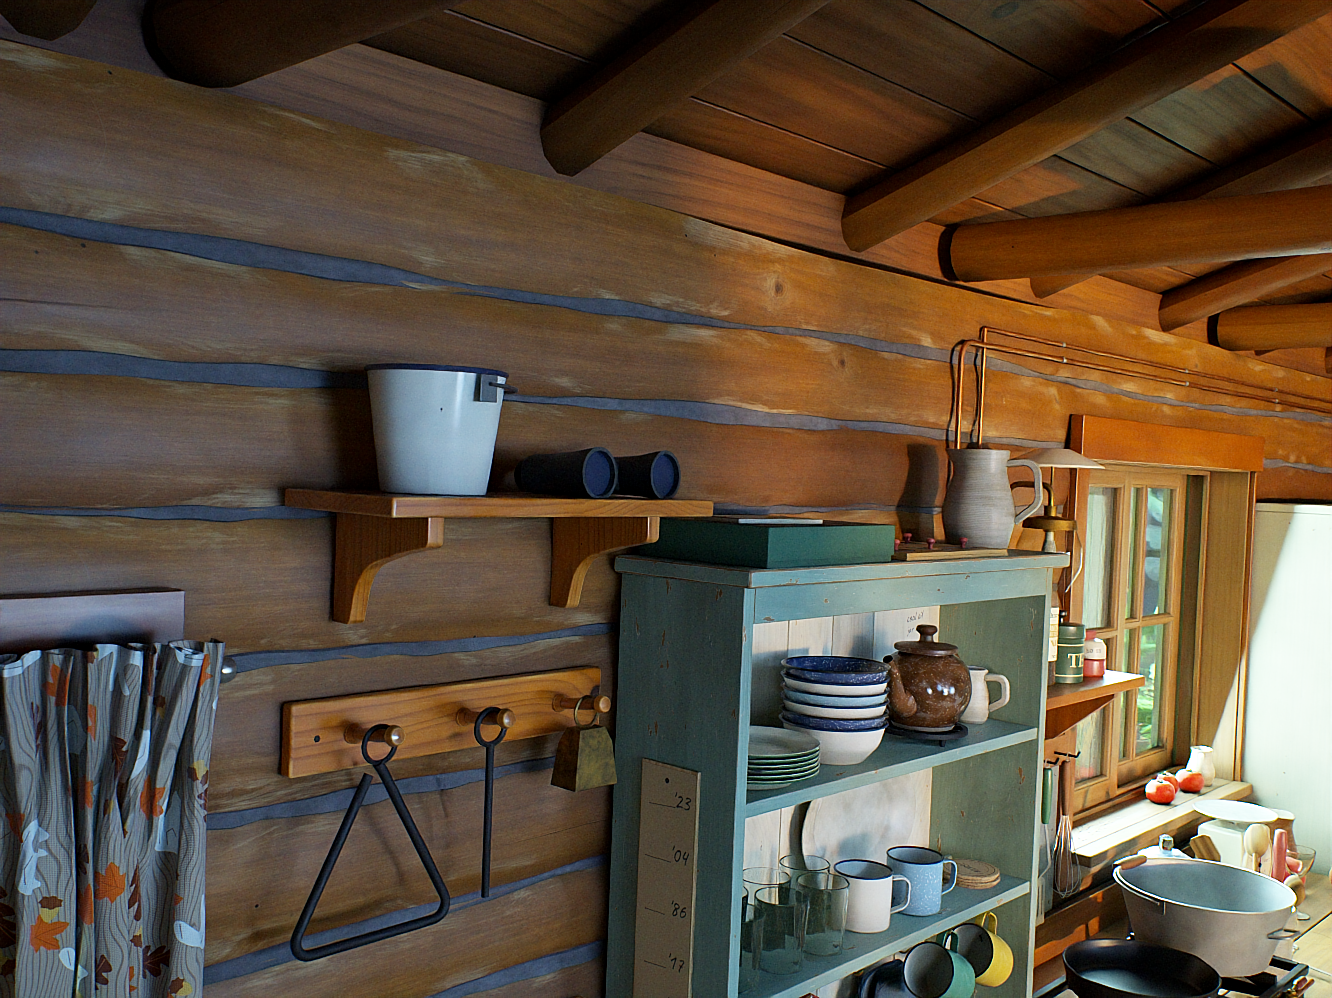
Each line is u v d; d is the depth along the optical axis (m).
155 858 1.114
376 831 1.372
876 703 1.700
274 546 1.270
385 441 1.231
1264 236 1.896
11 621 1.056
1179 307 2.971
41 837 1.020
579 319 1.555
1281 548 3.239
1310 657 3.190
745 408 1.798
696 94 1.672
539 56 1.511
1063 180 2.218
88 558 1.131
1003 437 2.352
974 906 1.906
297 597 1.288
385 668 1.374
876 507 2.061
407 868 1.402
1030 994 2.046
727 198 1.855
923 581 1.749
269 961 1.292
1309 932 2.736
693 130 1.768
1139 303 2.923
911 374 2.099
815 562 1.541
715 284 1.730
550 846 1.558
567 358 1.535
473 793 1.474
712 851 1.497
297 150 1.265
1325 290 3.319
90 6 1.144
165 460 1.177
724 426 1.765
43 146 1.085
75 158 1.105
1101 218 2.074
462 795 1.463
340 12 1.028
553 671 1.527
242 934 1.264
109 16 1.197
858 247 2.079
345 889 1.345
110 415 1.140
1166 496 3.426
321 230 1.291
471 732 1.429
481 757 1.478
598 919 1.624
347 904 1.350
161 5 1.187
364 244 1.329
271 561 1.266
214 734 1.227
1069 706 2.452
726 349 1.755
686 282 1.688
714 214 1.836
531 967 1.551
